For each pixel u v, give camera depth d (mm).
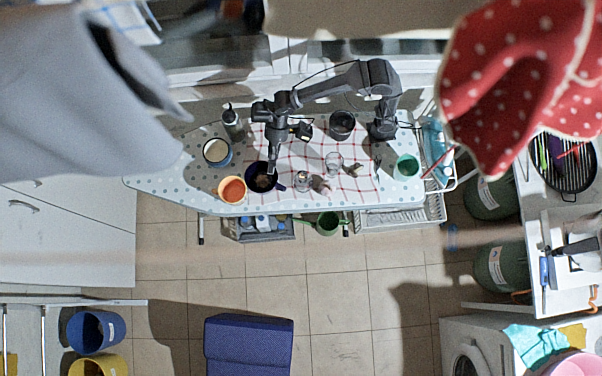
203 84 1282
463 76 418
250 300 2095
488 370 1390
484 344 1453
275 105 1098
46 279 1270
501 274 1728
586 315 1296
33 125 398
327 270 2129
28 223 1198
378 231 2140
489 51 373
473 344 1534
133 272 2059
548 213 1317
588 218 1180
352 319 2059
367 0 547
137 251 2173
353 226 2188
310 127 1229
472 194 2022
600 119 481
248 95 1290
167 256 228
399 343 2018
